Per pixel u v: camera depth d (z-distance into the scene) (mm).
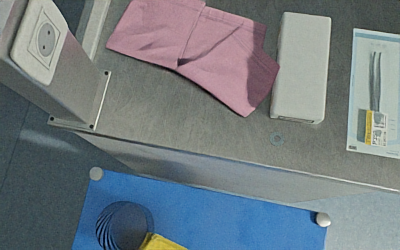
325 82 576
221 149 587
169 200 619
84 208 618
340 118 596
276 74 582
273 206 612
